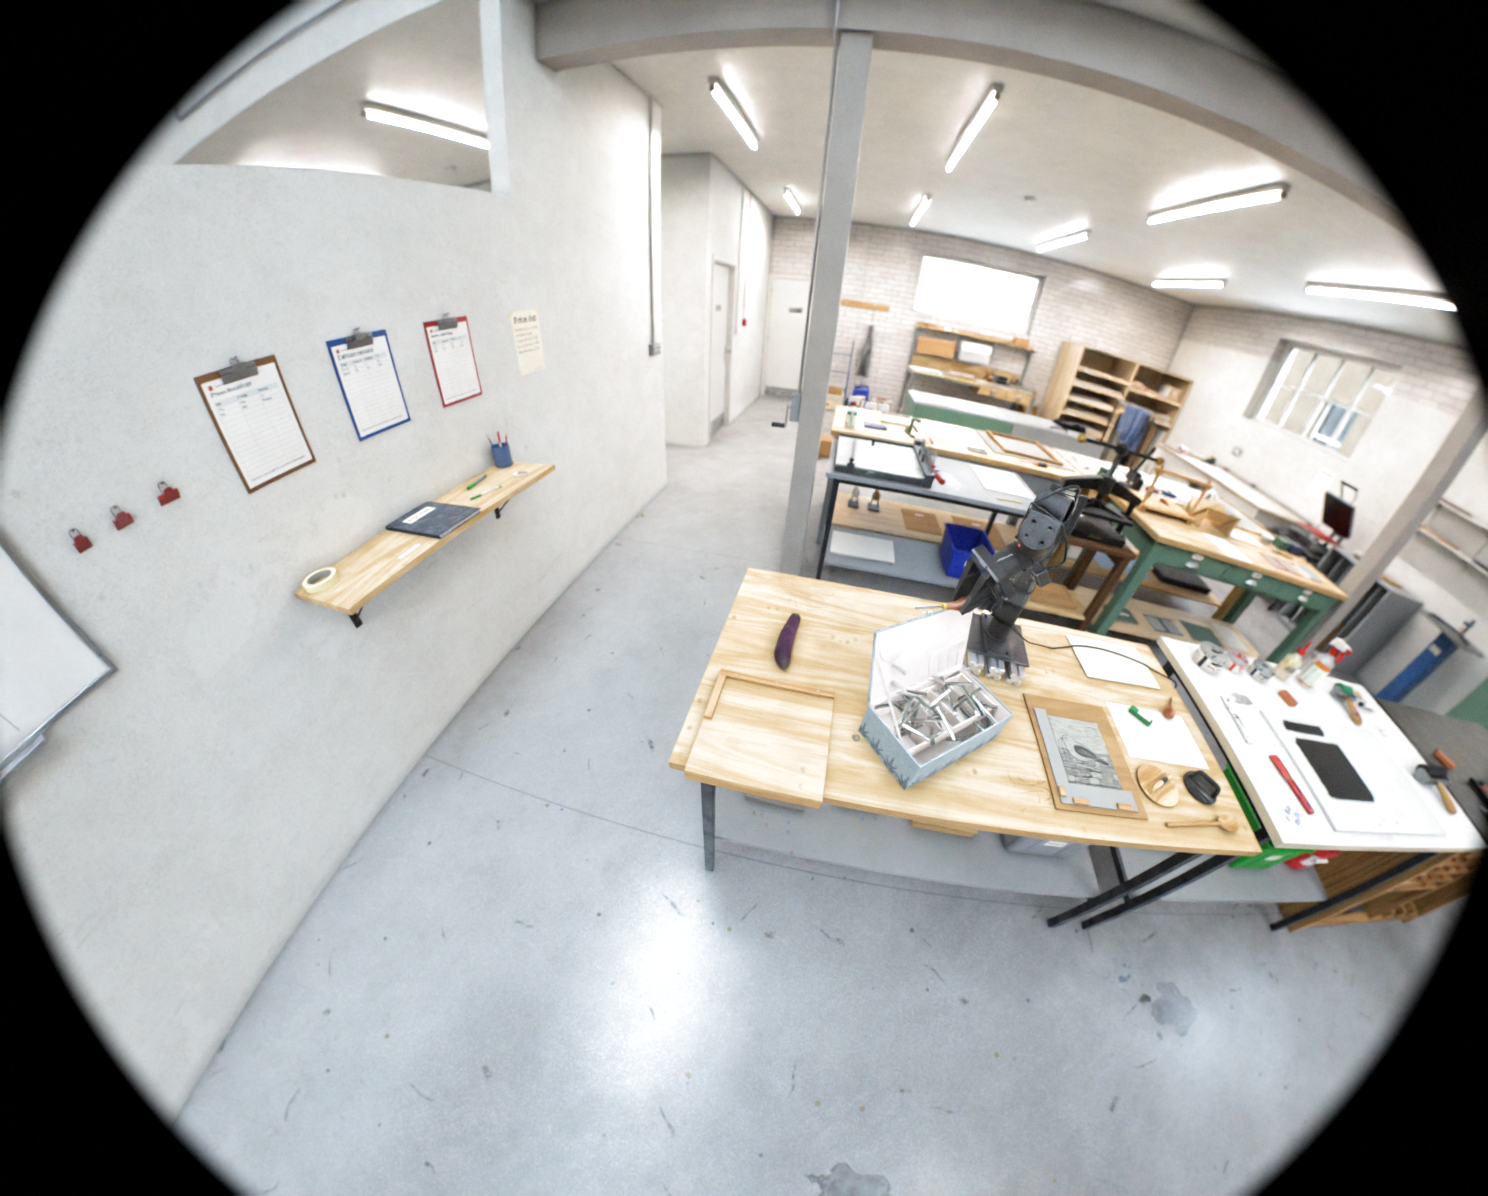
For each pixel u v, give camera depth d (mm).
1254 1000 933
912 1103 886
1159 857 1171
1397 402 1999
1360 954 928
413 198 996
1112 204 2415
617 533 3212
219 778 832
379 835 1364
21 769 371
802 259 5859
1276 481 3475
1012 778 849
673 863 1442
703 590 2716
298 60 911
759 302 5935
